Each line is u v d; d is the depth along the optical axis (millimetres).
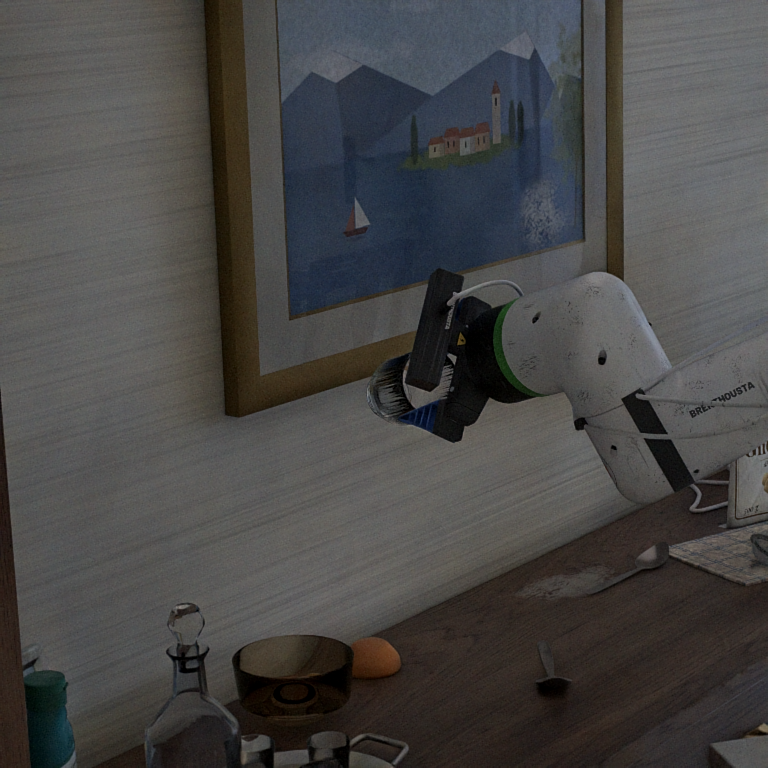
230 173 2193
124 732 2207
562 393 2824
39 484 2063
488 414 2686
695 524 2928
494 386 1999
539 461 2799
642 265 2953
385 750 2175
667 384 1902
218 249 2223
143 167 2125
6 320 2001
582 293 1881
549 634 2505
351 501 2475
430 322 2005
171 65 2139
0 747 1622
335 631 2482
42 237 2025
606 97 2778
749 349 1909
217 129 2187
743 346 1917
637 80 2880
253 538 2338
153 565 2211
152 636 2224
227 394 2261
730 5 3064
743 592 2634
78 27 2029
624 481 1923
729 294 3173
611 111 2788
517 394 1995
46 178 2020
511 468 2746
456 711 2274
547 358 1913
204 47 2175
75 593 2122
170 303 2182
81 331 2083
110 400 2128
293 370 2321
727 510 2904
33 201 2010
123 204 2109
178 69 2148
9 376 2013
